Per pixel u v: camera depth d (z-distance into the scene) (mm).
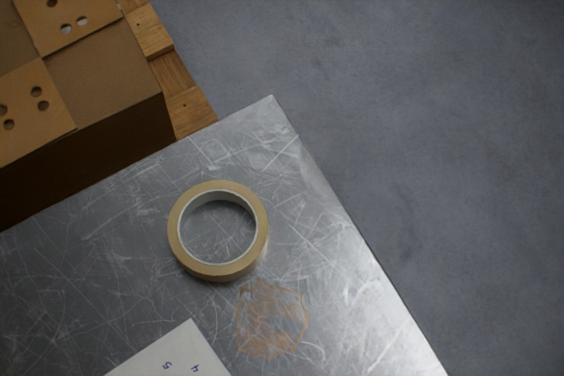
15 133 1201
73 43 1265
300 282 798
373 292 793
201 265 780
